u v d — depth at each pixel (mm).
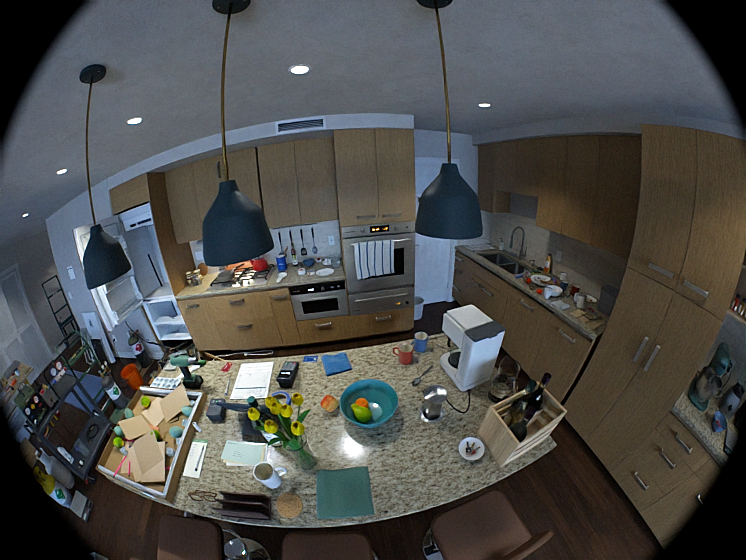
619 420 818
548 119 1441
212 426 787
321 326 2559
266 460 685
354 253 2324
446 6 425
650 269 724
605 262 1468
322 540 535
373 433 838
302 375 1160
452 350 1292
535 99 1104
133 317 2005
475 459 654
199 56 494
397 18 522
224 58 365
